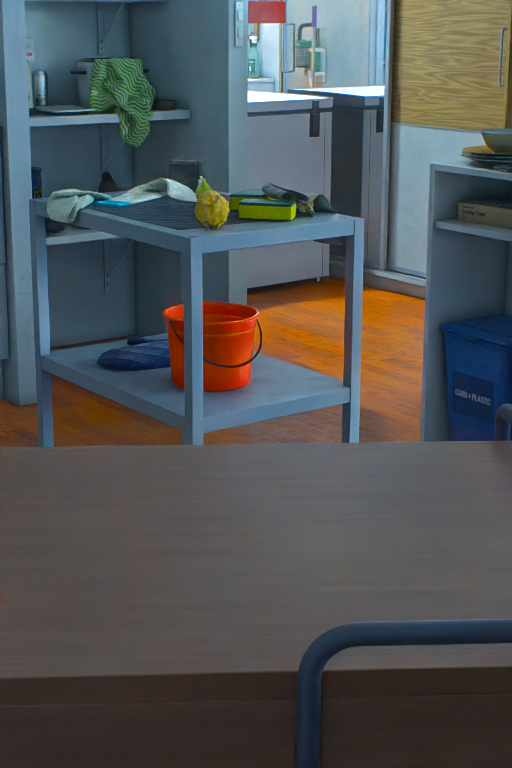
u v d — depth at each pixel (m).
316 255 6.385
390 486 1.533
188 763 1.116
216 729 1.109
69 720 1.100
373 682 1.106
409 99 6.030
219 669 1.101
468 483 1.543
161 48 5.000
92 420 4.341
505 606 1.230
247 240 2.459
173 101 4.902
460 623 1.081
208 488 1.524
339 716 1.112
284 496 1.500
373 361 5.067
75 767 1.111
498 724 1.122
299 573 1.299
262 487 1.528
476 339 3.663
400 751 1.124
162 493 1.508
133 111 4.757
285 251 6.261
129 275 5.390
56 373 2.872
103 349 2.973
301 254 6.325
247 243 2.461
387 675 1.105
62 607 1.224
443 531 1.403
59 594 1.251
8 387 4.535
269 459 1.621
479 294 3.888
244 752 1.116
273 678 1.100
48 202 2.762
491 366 3.670
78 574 1.295
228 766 1.119
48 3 4.937
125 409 4.459
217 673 1.096
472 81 5.712
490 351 3.661
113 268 5.273
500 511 1.459
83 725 1.101
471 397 3.758
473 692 1.113
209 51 4.764
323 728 1.114
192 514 1.447
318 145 6.251
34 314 2.906
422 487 1.530
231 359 2.643
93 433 4.210
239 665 1.108
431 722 1.118
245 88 4.749
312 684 1.081
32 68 4.954
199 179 2.946
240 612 1.215
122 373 2.782
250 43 7.675
